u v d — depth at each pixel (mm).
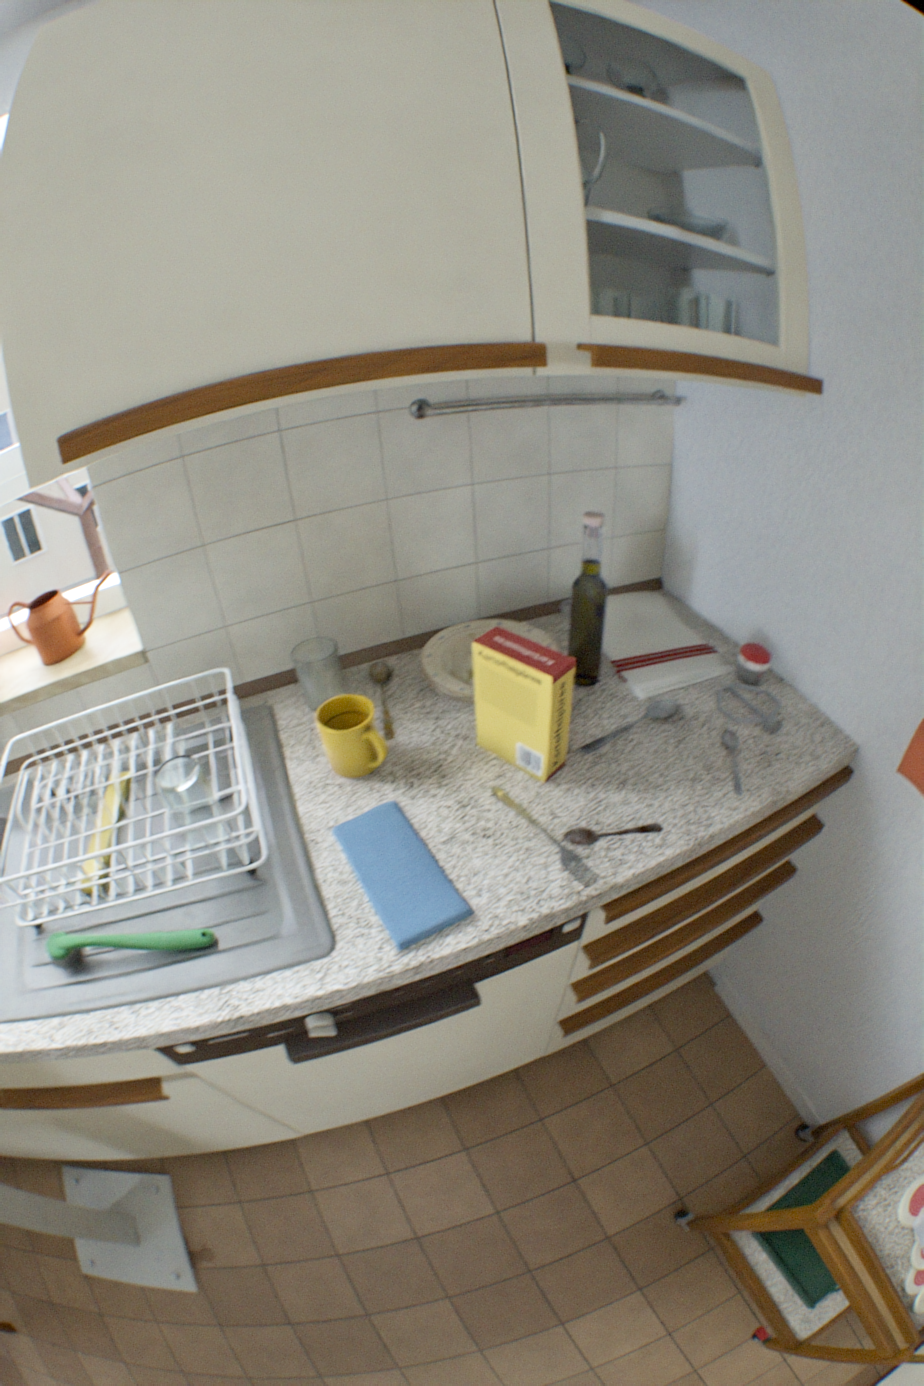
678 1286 648
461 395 801
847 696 771
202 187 276
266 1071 692
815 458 676
